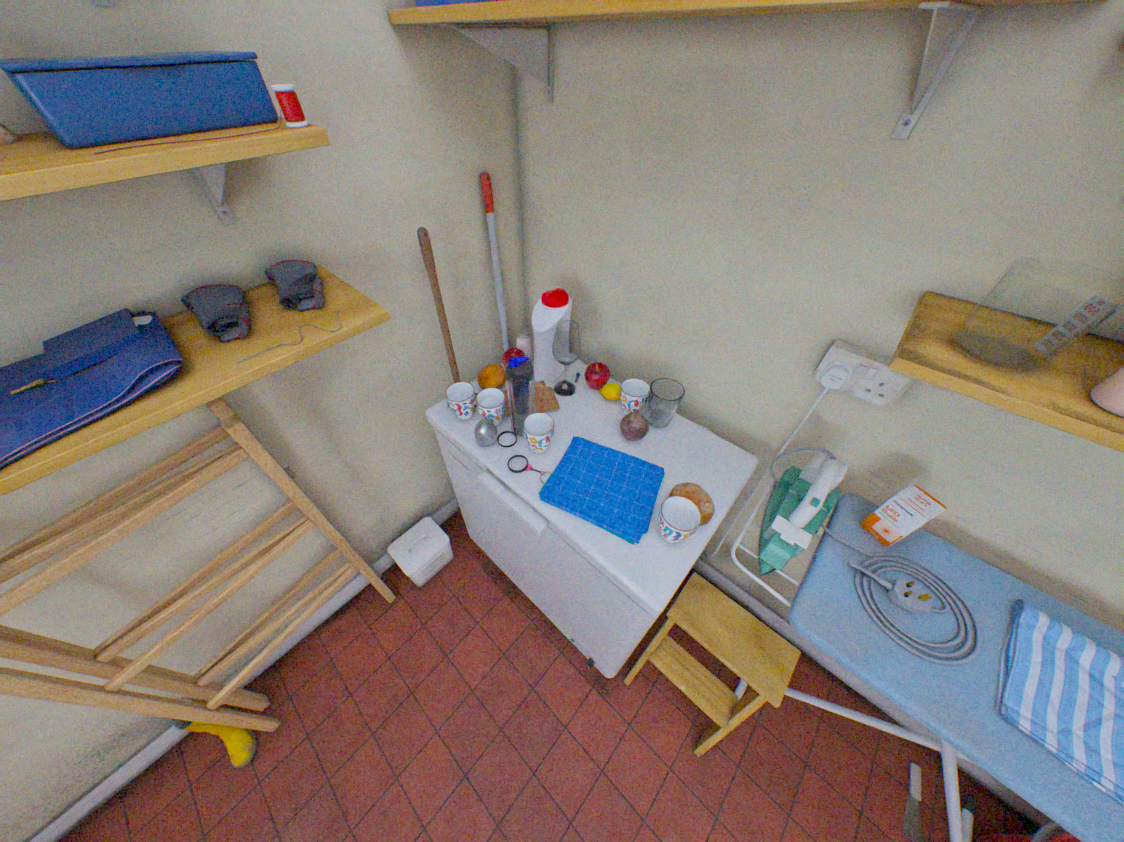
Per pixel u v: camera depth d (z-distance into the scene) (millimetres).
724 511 851
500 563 1504
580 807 1109
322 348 649
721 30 653
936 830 1066
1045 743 543
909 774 1143
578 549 825
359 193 838
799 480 801
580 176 992
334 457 1140
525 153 1074
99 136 432
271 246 768
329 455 1123
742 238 803
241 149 456
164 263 666
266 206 731
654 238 940
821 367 798
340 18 677
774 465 1050
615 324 1181
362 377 1075
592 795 1126
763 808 1101
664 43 718
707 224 837
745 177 742
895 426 791
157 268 663
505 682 1325
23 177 357
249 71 494
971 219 571
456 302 1191
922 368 505
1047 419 448
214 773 1173
